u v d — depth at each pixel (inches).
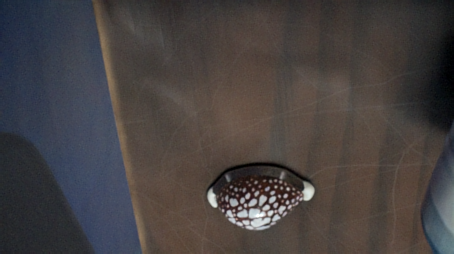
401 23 11.26
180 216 13.42
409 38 11.35
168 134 12.66
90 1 18.55
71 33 17.55
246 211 12.43
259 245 13.51
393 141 12.20
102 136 19.35
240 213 12.46
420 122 11.98
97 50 19.00
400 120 12.01
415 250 13.15
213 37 11.75
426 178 12.45
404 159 12.33
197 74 12.08
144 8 11.66
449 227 9.61
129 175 13.15
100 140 19.23
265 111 12.24
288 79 11.92
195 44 11.84
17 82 15.17
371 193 12.71
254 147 12.58
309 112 12.15
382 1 11.13
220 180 12.83
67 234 3.04
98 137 19.11
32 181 3.02
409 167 12.39
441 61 11.46
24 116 15.46
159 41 11.89
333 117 12.14
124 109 12.54
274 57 11.78
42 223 2.91
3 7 14.58
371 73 11.70
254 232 13.39
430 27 11.23
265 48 11.73
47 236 2.88
